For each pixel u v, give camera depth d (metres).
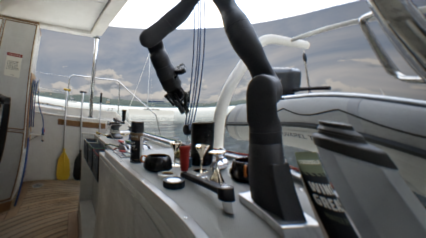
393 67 0.506
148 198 0.546
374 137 1.046
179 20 0.792
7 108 1.296
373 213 0.384
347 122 1.132
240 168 0.595
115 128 1.843
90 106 2.876
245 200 0.454
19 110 1.988
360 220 0.399
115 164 0.885
